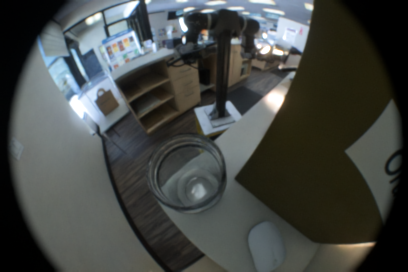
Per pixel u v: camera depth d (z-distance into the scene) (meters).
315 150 0.053
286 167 0.085
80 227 0.231
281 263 0.086
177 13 2.970
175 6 2.655
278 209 0.142
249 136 0.263
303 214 0.094
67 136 0.514
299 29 1.574
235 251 0.127
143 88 0.990
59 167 0.305
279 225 0.143
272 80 2.374
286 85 0.439
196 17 0.267
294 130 0.061
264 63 2.427
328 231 0.057
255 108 0.323
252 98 1.815
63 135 0.454
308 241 0.103
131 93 0.907
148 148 1.317
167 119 1.430
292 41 2.150
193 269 0.443
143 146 1.337
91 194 0.531
